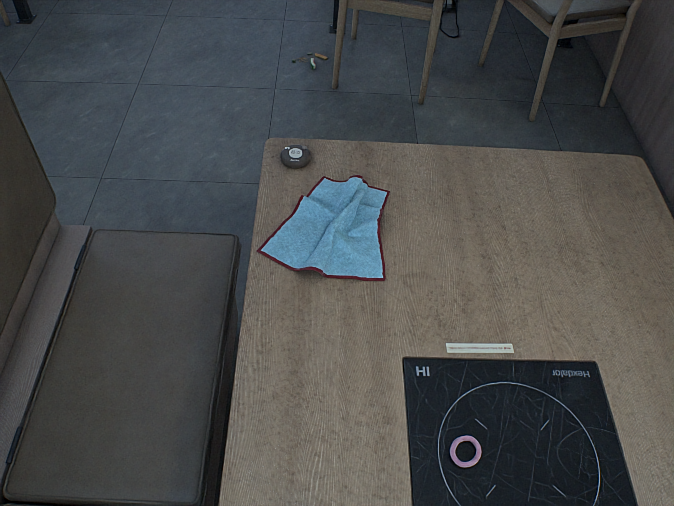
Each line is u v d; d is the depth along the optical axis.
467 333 0.897
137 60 2.598
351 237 1.006
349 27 2.867
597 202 1.100
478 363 0.864
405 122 2.398
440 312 0.919
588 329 0.912
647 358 0.883
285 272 0.955
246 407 0.801
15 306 1.177
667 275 0.992
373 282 0.951
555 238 1.034
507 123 2.432
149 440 1.057
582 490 0.748
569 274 0.982
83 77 2.498
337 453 0.767
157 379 1.139
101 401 1.095
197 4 2.947
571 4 2.209
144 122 2.318
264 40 2.751
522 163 1.160
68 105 2.368
